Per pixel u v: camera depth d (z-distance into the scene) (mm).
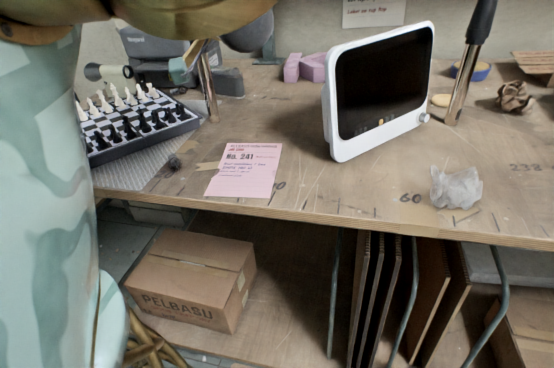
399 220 424
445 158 528
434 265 720
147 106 727
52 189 120
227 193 495
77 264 142
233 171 542
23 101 114
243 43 295
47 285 114
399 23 900
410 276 974
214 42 929
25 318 102
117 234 1602
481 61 794
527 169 488
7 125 107
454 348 902
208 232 1340
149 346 242
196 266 999
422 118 591
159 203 518
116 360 190
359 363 837
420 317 796
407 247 1076
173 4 98
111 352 185
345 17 924
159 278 974
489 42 880
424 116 588
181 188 516
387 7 885
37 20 108
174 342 976
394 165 523
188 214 1614
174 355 322
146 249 1507
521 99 592
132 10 104
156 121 632
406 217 427
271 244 1262
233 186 509
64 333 128
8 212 96
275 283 1118
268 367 910
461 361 874
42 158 121
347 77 464
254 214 478
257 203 473
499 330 857
